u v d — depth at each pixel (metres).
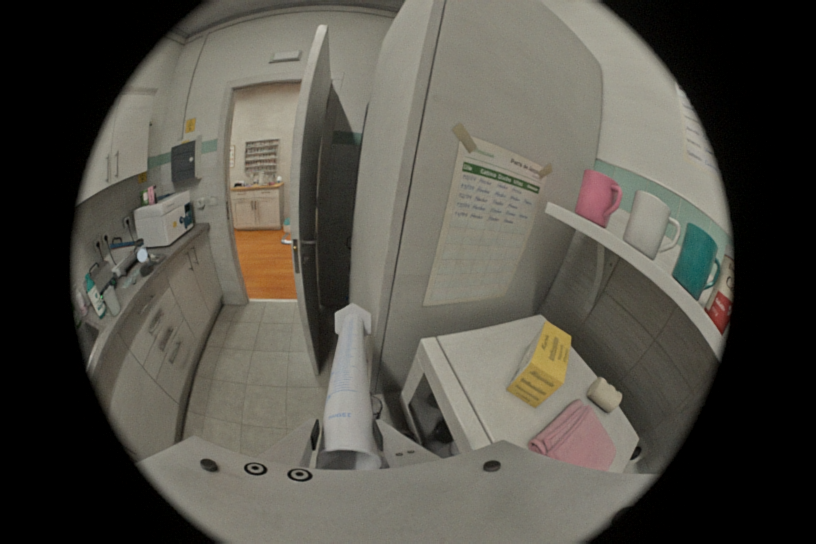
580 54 0.157
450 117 0.226
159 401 0.393
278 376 1.243
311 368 1.391
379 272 0.352
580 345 0.401
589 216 0.261
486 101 0.221
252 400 0.997
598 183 0.230
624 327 0.279
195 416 0.655
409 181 0.264
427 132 0.232
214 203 1.200
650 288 0.219
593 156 0.318
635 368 0.220
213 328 1.370
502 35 0.152
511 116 0.239
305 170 0.821
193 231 1.074
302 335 1.649
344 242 1.768
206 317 1.237
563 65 0.183
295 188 0.719
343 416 0.123
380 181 0.353
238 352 1.284
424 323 0.415
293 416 1.014
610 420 0.173
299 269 0.900
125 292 0.365
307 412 1.073
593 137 0.289
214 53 0.466
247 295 1.780
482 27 0.144
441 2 0.113
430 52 0.169
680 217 0.124
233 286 1.621
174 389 0.585
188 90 0.544
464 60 0.180
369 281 0.446
